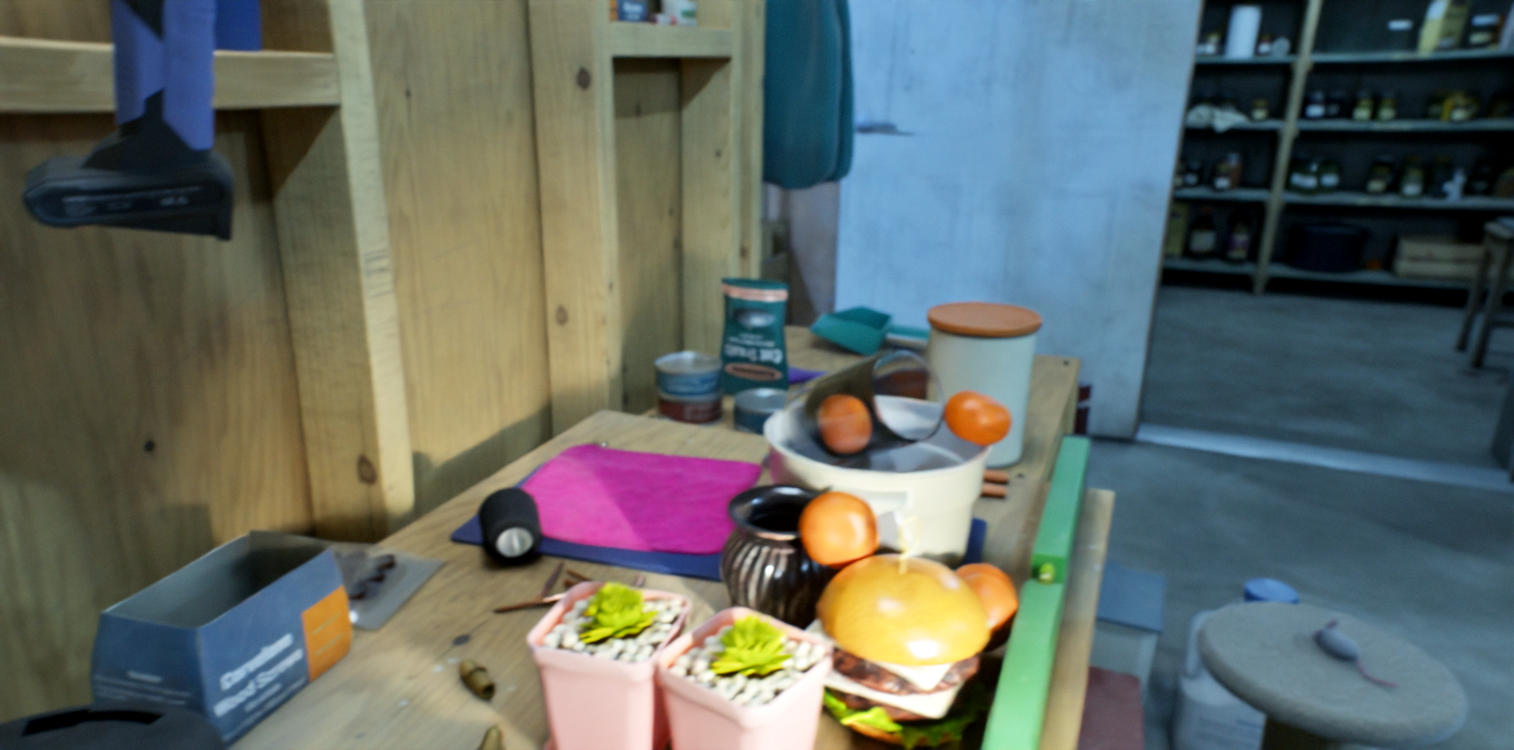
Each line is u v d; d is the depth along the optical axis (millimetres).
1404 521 2787
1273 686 1126
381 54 1008
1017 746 562
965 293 3288
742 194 1715
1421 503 2900
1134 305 3165
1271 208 5170
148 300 815
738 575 733
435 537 912
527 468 1061
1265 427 3453
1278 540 2657
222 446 895
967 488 809
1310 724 1091
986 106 3110
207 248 857
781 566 722
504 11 1176
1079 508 956
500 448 1274
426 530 924
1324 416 3569
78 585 797
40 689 786
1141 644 1750
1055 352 3269
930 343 1188
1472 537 2710
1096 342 3224
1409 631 2265
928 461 932
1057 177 3116
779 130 1737
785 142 1736
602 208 1253
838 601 644
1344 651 1169
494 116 1181
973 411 808
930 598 631
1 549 745
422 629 770
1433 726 1082
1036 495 1019
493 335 1230
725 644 585
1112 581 1871
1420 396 3794
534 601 796
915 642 613
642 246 1552
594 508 957
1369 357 4265
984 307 1222
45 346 750
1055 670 733
